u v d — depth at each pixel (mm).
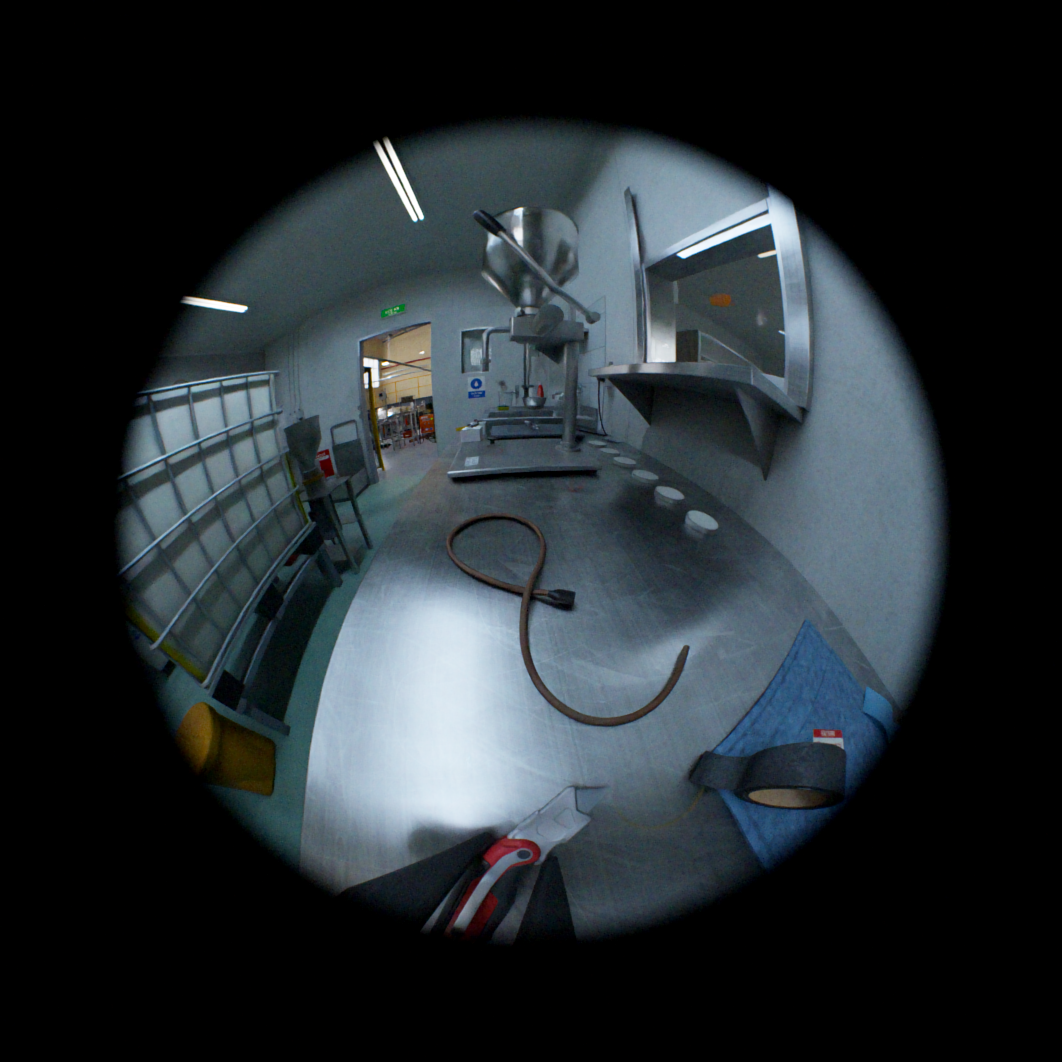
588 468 527
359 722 103
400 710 123
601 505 400
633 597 228
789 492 247
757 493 333
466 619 207
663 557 281
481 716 131
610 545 305
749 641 155
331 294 944
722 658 150
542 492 441
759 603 193
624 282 521
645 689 143
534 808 70
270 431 573
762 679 114
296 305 712
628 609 216
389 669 152
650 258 323
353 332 1610
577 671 164
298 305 737
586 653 178
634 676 155
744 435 338
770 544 296
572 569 267
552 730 123
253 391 366
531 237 210
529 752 108
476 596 232
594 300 801
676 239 182
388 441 4638
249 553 491
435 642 183
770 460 279
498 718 131
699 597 219
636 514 376
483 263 289
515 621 207
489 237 223
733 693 116
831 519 151
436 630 194
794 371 141
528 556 286
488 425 1072
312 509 1085
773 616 171
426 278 1442
